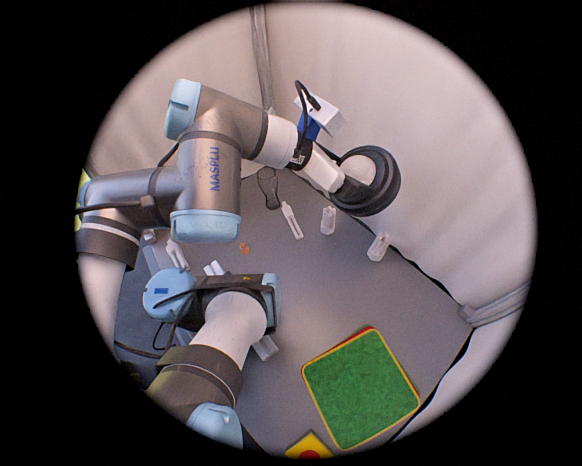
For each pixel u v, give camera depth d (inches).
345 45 14.43
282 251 24.54
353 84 16.39
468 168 13.10
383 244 20.31
